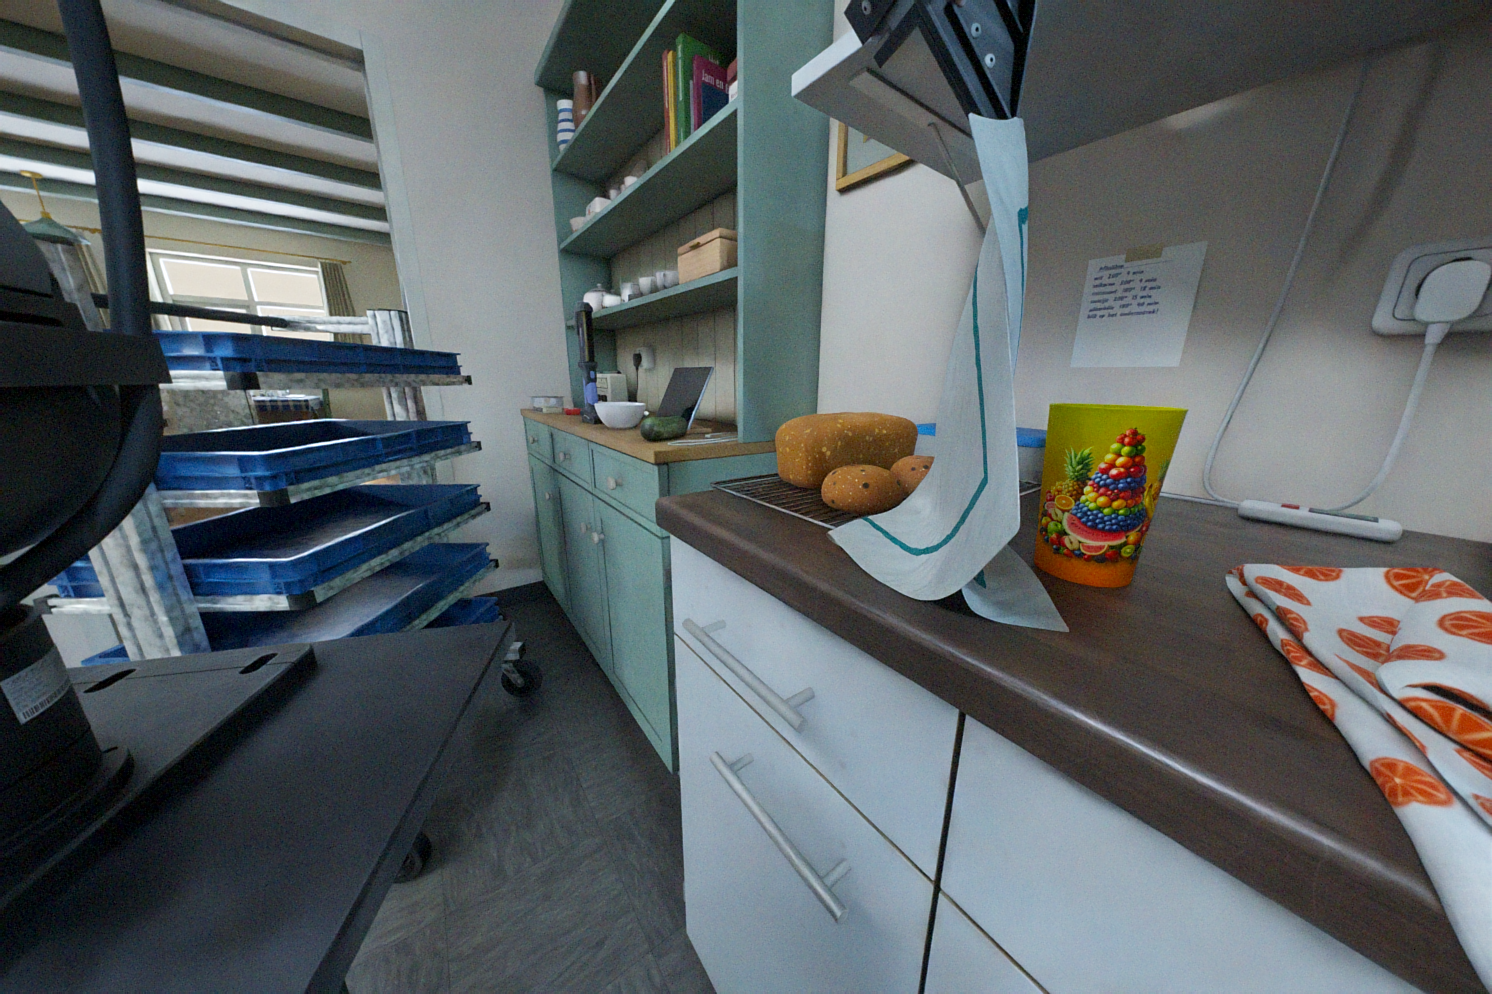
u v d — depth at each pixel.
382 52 1.503
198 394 3.814
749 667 0.463
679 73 1.074
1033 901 0.253
